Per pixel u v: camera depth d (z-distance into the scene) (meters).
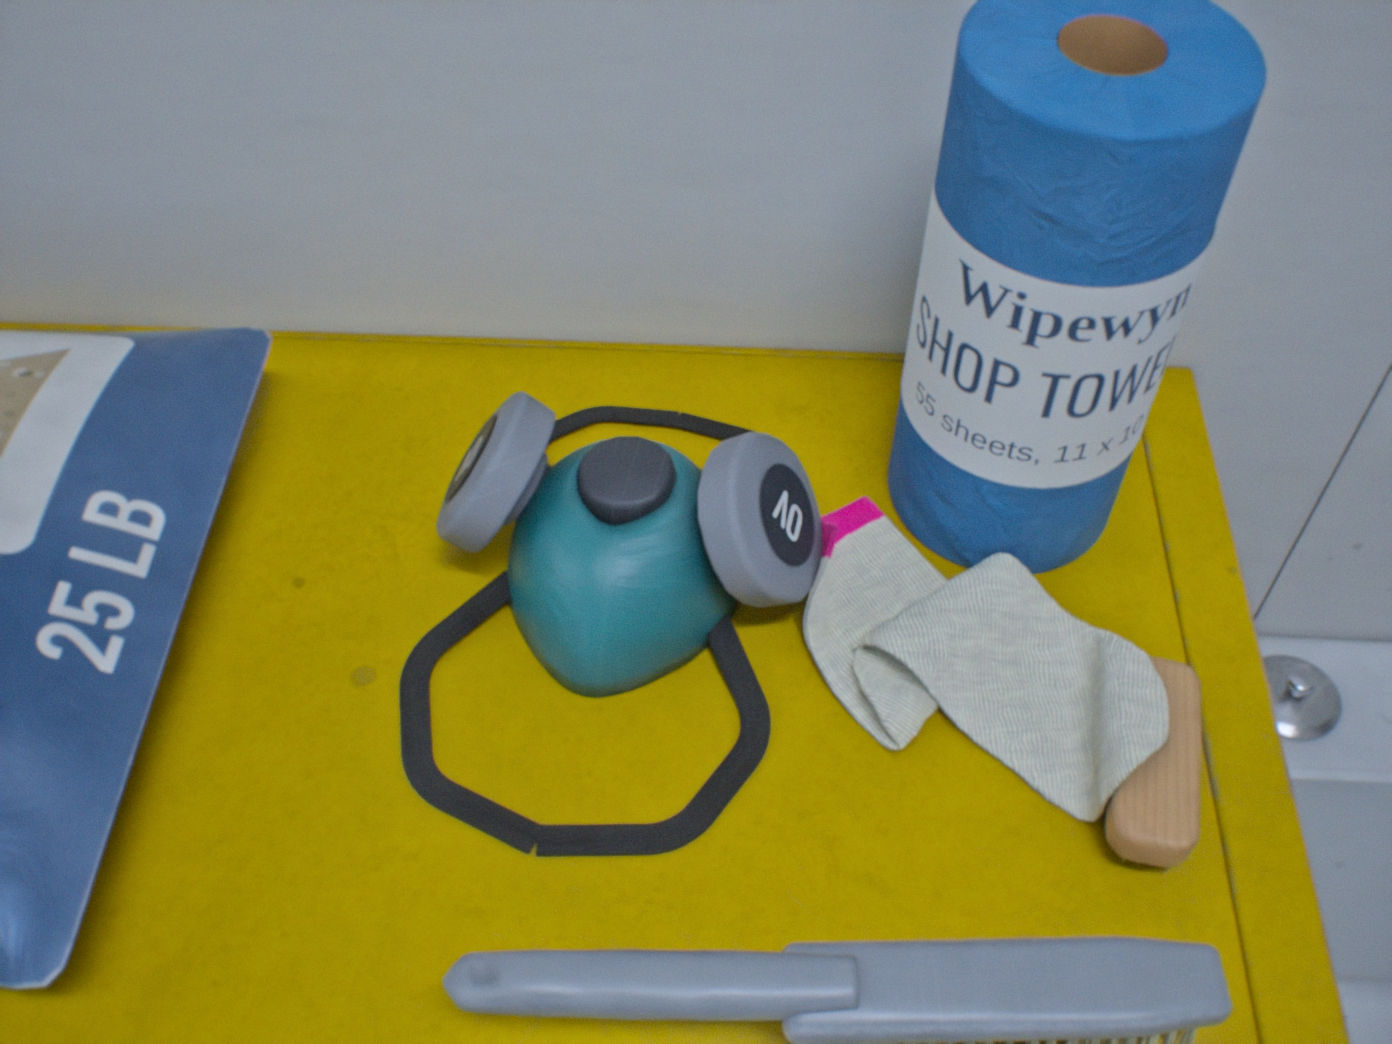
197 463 0.645
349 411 0.748
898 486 0.687
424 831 0.590
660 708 0.629
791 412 0.746
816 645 0.640
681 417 0.740
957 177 0.534
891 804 0.598
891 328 0.762
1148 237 0.510
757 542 0.601
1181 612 0.662
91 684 0.563
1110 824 0.562
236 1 0.626
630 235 0.722
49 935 0.504
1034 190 0.503
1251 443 0.817
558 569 0.616
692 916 0.566
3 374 0.643
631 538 0.614
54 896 0.512
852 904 0.569
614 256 0.733
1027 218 0.513
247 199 0.717
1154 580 0.674
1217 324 0.745
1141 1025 0.479
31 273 0.766
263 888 0.574
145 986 0.547
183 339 0.698
